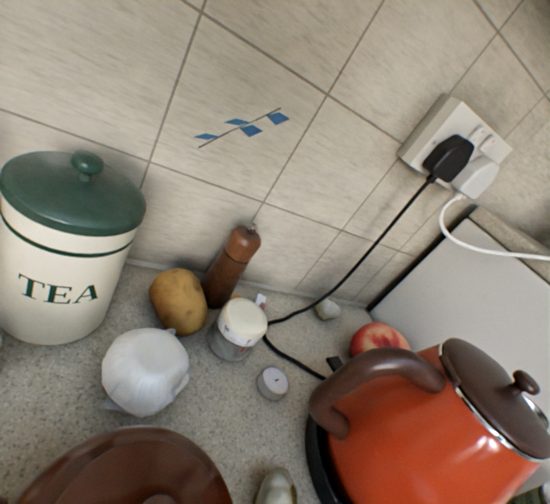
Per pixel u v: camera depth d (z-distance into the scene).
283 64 0.322
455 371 0.277
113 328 0.350
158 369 0.275
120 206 0.256
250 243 0.390
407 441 0.279
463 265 0.546
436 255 0.590
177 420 0.312
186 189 0.386
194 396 0.339
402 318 0.621
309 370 0.451
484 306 0.505
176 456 0.180
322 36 0.315
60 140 0.312
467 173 0.433
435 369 0.278
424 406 0.281
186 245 0.443
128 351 0.276
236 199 0.415
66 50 0.267
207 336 0.402
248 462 0.317
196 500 0.166
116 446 0.178
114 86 0.294
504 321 0.479
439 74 0.377
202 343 0.396
